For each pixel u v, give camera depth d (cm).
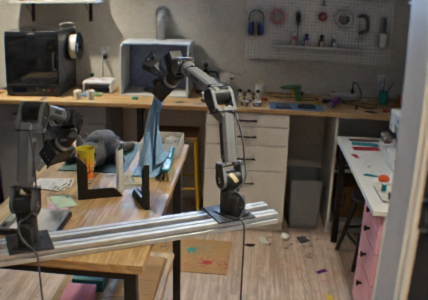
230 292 325.2
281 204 396.4
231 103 193.6
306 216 408.0
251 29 406.8
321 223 421.2
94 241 174.3
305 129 438.5
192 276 341.4
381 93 400.1
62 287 262.6
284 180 390.9
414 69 84.1
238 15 414.3
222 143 191.5
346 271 351.8
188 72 206.1
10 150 395.1
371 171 306.2
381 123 430.4
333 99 385.2
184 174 433.9
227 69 427.4
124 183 233.9
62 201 212.7
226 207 195.0
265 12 410.3
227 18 415.4
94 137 258.2
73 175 241.4
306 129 438.4
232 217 193.1
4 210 203.0
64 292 243.4
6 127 389.8
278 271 350.4
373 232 268.2
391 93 425.7
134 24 420.3
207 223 190.4
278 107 376.8
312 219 408.6
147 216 204.0
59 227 186.1
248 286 332.2
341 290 329.6
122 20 419.8
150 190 228.3
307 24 411.3
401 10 405.7
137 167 245.0
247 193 395.2
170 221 192.2
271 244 386.0
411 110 85.2
